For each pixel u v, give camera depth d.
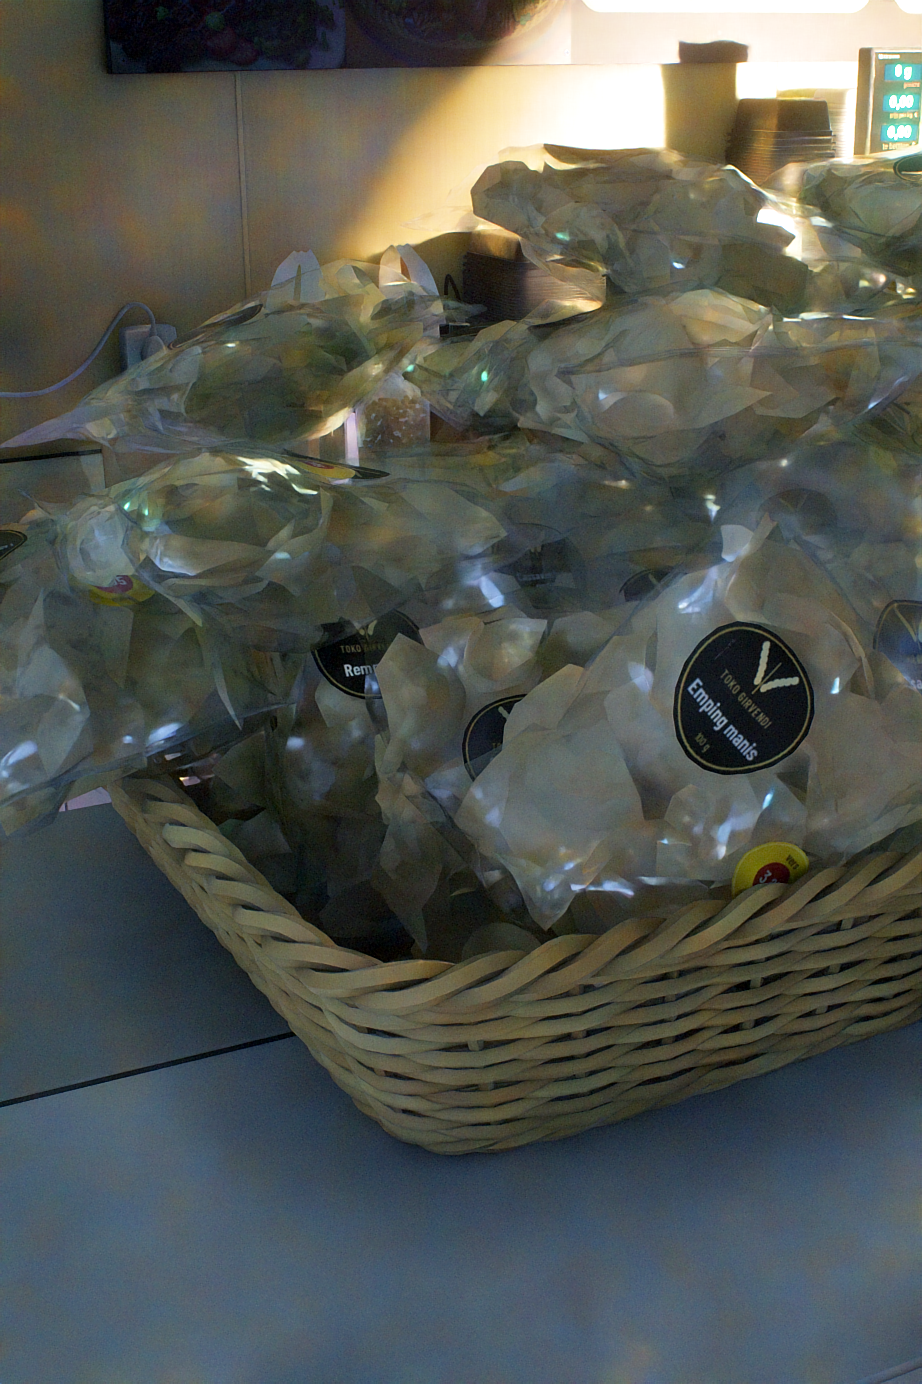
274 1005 0.577
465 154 2.911
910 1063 0.563
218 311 2.820
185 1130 0.534
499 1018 0.468
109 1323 0.452
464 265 2.930
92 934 0.654
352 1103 0.547
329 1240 0.483
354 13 2.734
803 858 0.501
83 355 2.751
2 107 2.581
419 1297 0.461
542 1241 0.482
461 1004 0.450
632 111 3.014
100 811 0.760
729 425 0.526
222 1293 0.463
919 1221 0.487
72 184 2.660
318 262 2.864
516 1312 0.454
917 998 0.574
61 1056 0.574
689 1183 0.505
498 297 2.828
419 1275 0.469
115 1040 0.583
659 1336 0.445
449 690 0.551
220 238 2.783
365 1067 0.494
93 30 2.600
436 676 0.549
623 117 3.010
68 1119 0.540
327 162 2.817
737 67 3.071
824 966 0.530
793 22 3.063
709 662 0.485
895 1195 0.498
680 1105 0.543
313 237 2.847
